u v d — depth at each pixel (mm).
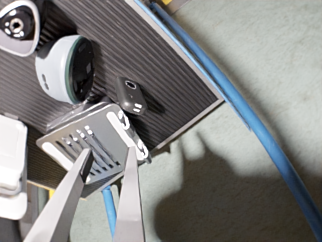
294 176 308
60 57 231
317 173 370
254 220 413
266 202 415
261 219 405
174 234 509
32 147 382
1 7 202
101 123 342
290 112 461
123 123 355
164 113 423
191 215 507
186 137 616
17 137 295
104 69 322
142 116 412
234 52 635
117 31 286
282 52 531
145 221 576
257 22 625
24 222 1631
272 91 510
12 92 292
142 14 281
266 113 499
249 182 458
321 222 248
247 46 613
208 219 477
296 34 520
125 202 125
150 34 303
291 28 537
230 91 452
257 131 382
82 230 709
